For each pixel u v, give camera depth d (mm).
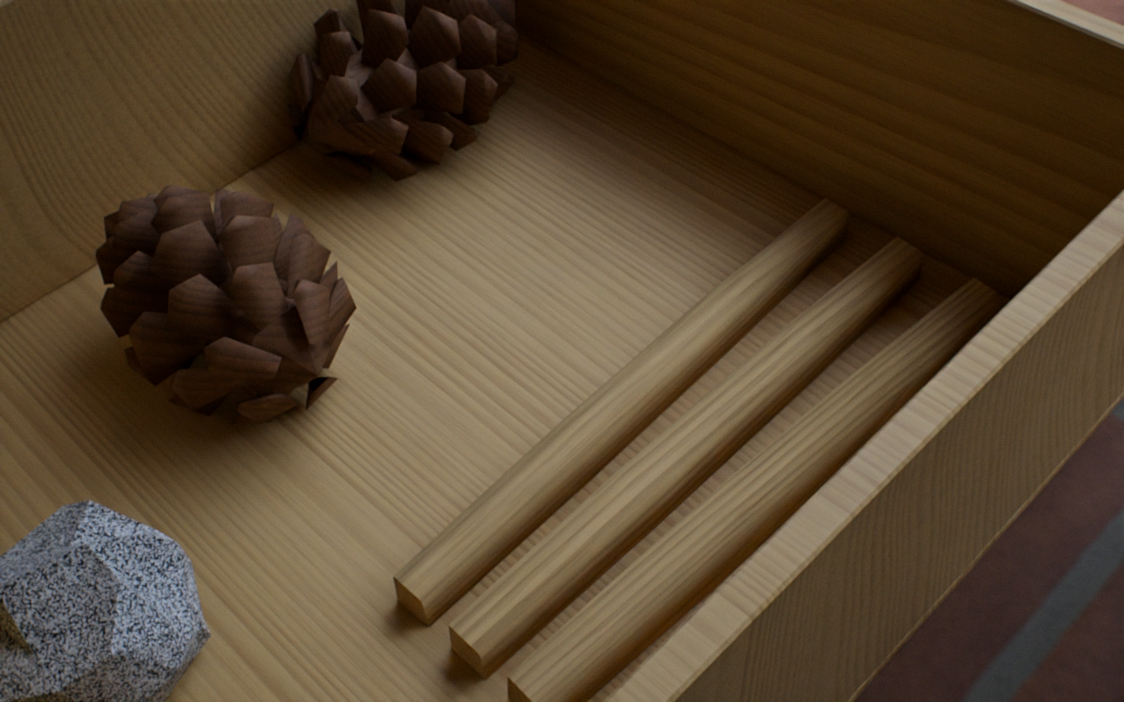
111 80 423
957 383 270
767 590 239
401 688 344
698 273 440
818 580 255
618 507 361
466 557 354
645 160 481
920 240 439
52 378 423
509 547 368
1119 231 297
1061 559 367
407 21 468
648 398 389
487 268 447
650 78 493
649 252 448
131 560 323
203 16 436
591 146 487
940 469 280
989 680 344
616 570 365
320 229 464
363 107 449
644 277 440
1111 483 383
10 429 409
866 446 260
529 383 412
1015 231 406
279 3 457
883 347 414
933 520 300
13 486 394
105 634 311
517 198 470
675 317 427
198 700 344
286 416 407
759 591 239
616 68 504
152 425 408
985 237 417
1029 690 341
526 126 497
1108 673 343
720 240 451
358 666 349
